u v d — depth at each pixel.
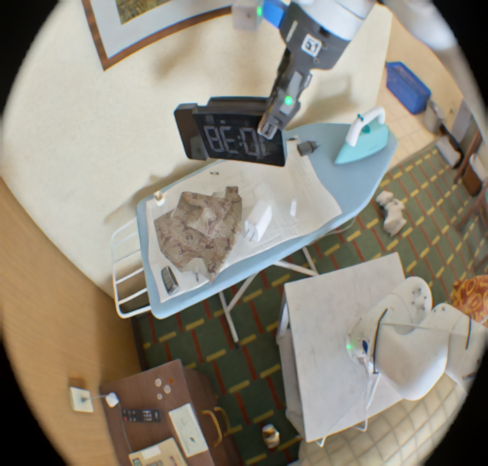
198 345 1.411
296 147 0.843
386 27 0.709
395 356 0.284
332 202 0.734
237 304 1.506
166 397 0.757
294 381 1.082
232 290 1.547
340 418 0.526
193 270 0.672
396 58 2.338
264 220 0.663
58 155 0.572
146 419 0.702
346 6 0.153
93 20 0.370
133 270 1.156
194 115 0.360
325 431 0.518
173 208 0.779
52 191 0.635
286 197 0.757
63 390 0.532
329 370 0.594
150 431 0.695
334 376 0.585
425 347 0.246
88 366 0.758
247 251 0.692
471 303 0.773
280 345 1.183
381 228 1.623
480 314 0.670
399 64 2.271
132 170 0.775
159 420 0.702
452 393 0.531
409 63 2.151
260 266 0.676
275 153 0.369
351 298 0.674
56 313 0.666
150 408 0.737
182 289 0.659
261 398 1.246
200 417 0.794
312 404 0.559
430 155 1.899
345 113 1.017
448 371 0.224
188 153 0.431
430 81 1.930
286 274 1.559
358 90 0.939
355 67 0.837
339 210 0.720
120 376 0.992
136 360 1.253
